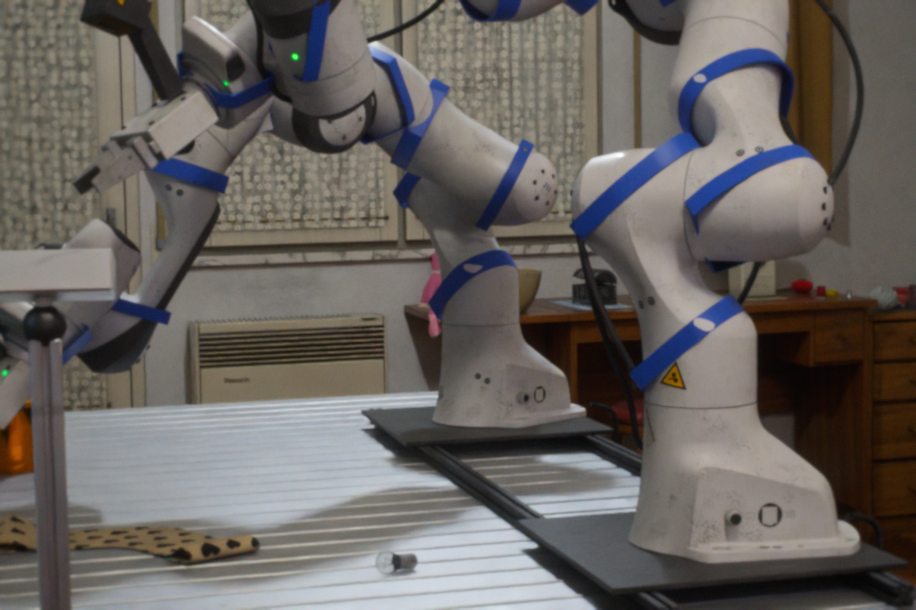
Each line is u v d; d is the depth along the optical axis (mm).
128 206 5121
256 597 1629
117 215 5118
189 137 1759
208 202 2141
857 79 1749
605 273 5194
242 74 1788
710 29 1739
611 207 1668
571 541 1721
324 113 1800
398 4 5309
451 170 2340
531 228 5454
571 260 5529
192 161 2113
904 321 5449
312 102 1791
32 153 5018
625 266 1677
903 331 5438
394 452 2374
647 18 1882
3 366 1971
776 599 1593
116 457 2370
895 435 5462
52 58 5020
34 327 1095
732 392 1655
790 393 5731
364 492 2107
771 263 5383
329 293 5313
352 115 2157
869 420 5431
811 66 5577
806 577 1679
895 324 5428
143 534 1889
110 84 5079
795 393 5736
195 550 1759
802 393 5697
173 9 5105
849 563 1615
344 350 5223
